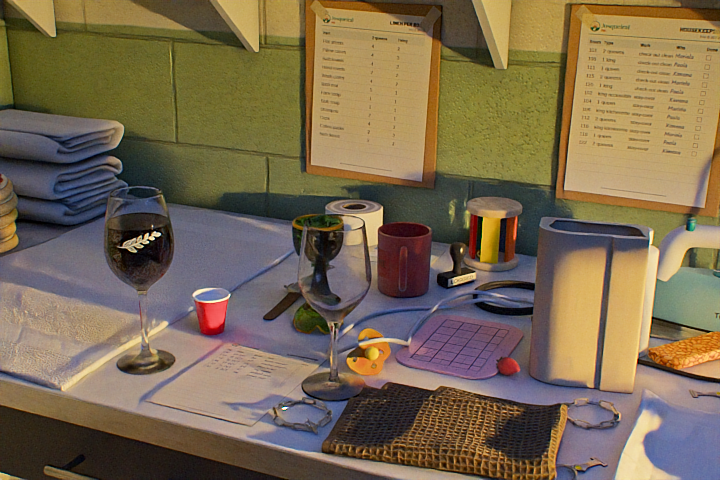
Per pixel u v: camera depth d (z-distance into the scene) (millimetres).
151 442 1058
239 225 1726
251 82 1733
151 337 1253
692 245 1279
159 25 1780
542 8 1483
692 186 1458
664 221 1498
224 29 1725
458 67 1565
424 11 1556
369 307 1365
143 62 1818
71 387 1113
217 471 1062
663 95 1439
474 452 941
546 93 1517
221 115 1779
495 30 1440
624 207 1517
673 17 1404
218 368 1165
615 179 1503
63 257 1542
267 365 1175
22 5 1789
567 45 1483
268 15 1681
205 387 1116
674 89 1430
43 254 1555
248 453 1005
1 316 1304
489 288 1437
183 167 1847
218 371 1157
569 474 948
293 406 1075
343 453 966
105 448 1124
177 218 1762
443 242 1664
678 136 1447
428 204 1655
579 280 1088
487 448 952
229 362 1182
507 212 1489
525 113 1540
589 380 1125
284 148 1743
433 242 1660
